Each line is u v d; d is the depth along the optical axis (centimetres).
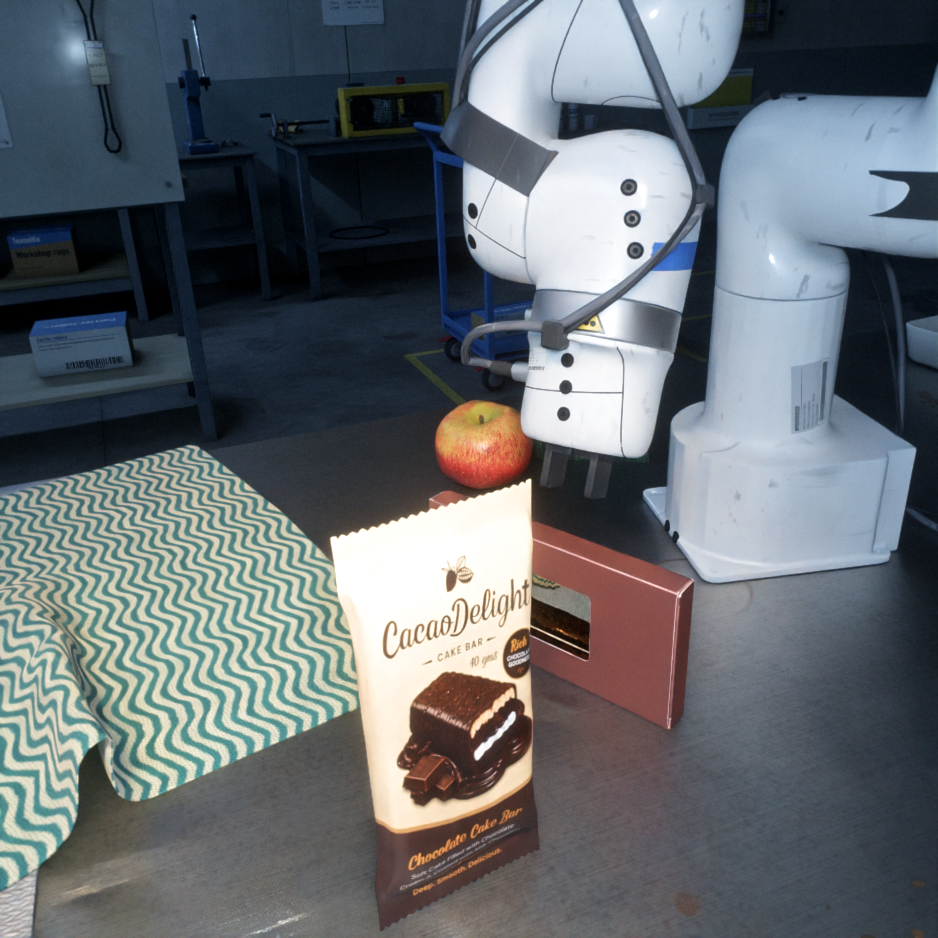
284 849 40.2
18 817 41.8
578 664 48.7
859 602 55.6
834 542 58.5
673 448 61.4
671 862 38.8
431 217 533.3
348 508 69.5
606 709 47.7
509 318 343.3
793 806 41.3
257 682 50.6
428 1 501.0
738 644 52.3
